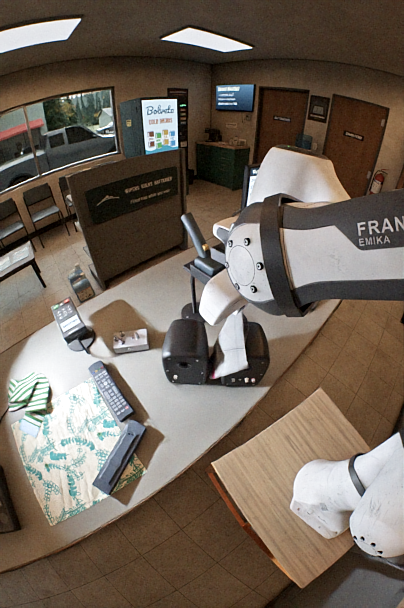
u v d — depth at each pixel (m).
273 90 2.799
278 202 0.148
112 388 0.571
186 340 0.514
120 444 0.464
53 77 1.785
